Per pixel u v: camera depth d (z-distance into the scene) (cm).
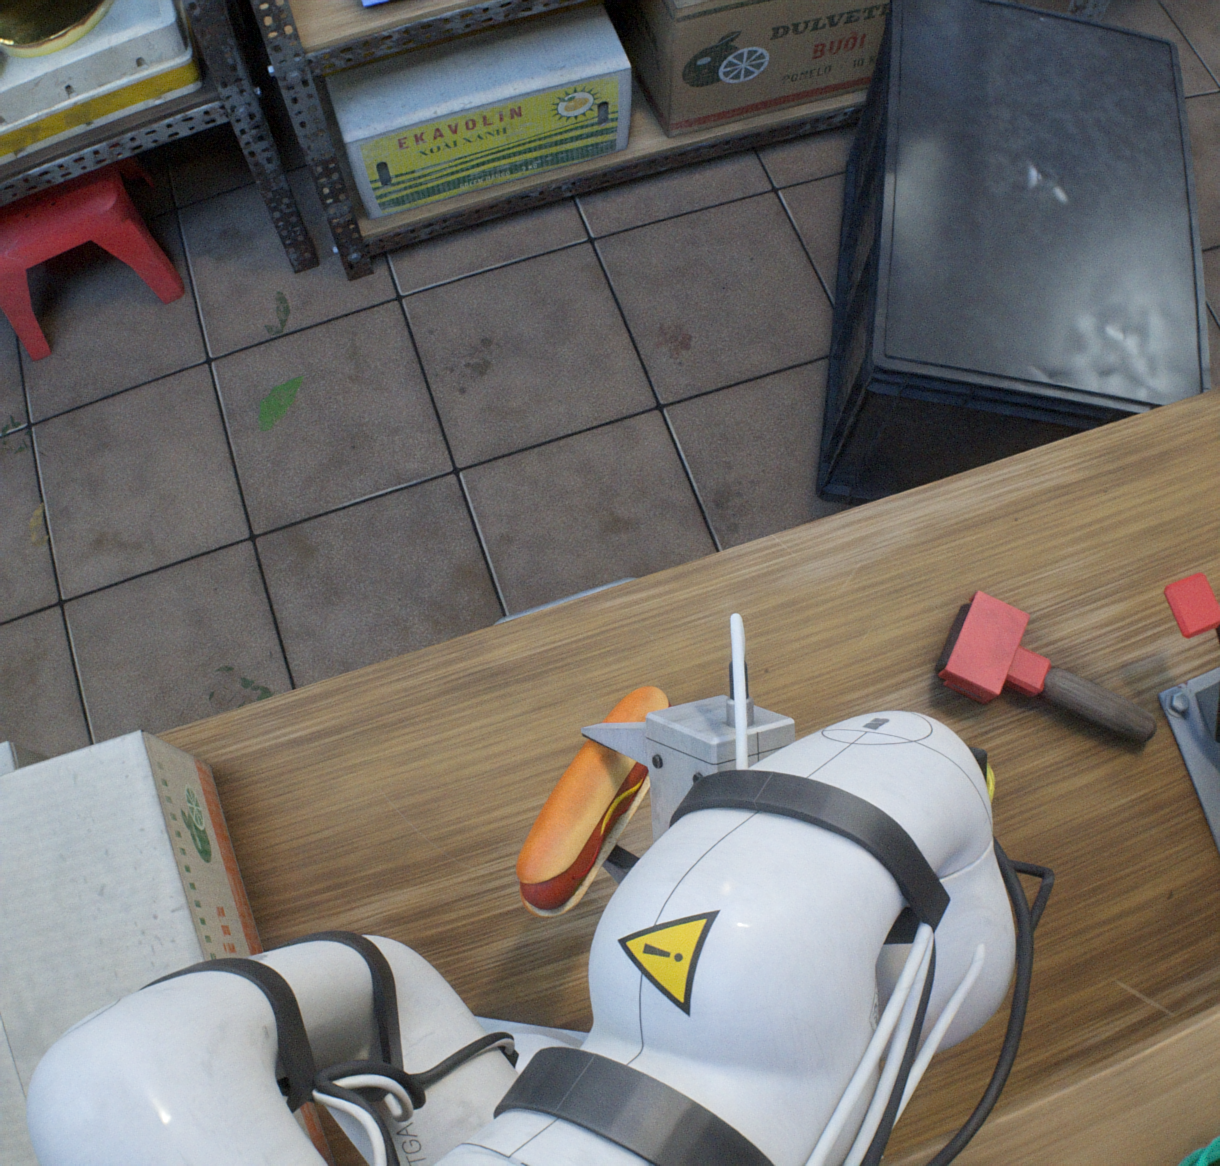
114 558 171.1
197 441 176.3
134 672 166.0
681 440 175.0
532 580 169.2
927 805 36.7
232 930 72.1
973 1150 40.0
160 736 82.4
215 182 190.2
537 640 84.1
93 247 187.2
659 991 31.5
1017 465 87.4
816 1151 30.6
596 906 78.7
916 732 40.4
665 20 156.4
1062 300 133.6
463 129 162.0
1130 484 86.9
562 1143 28.5
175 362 180.3
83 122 139.8
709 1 151.2
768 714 50.5
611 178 181.2
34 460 176.1
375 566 170.1
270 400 177.6
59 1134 30.7
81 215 159.9
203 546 171.4
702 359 178.8
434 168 168.1
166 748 72.5
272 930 78.4
